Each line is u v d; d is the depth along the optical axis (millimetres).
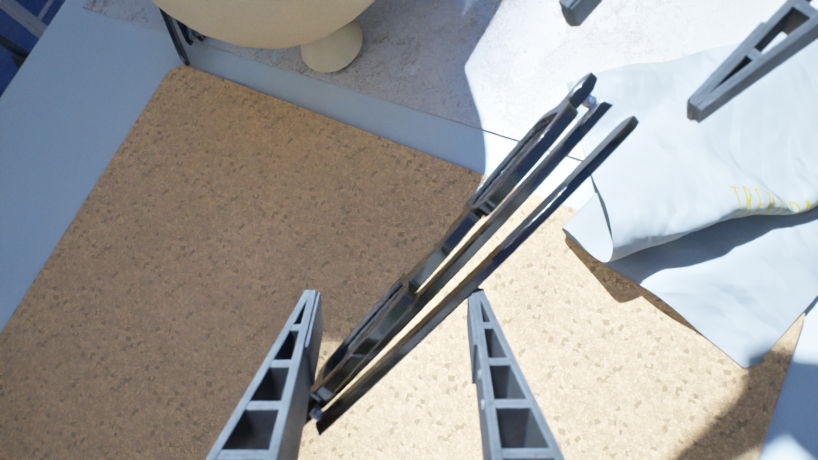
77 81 517
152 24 521
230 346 411
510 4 464
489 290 393
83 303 441
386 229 419
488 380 161
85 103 508
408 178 429
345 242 421
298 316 186
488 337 181
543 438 145
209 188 454
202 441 394
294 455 159
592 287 383
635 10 444
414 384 382
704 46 425
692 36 429
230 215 444
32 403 423
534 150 178
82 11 543
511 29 457
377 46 473
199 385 406
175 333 421
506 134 429
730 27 426
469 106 442
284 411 153
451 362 383
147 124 484
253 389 160
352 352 178
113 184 471
